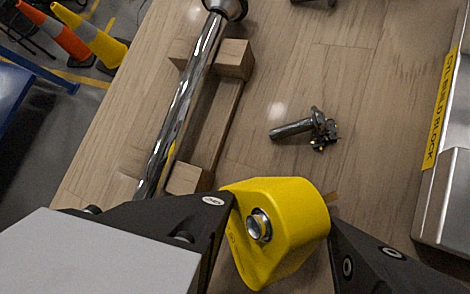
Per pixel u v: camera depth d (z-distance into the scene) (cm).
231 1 15.7
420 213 10.6
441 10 13.7
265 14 17.8
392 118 12.8
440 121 11.2
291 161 13.9
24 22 197.3
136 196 13.2
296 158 13.9
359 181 12.4
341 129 13.5
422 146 12.0
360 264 6.9
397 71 13.5
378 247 7.9
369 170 12.4
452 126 10.8
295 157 13.9
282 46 16.5
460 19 12.5
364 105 13.5
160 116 18.2
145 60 20.6
